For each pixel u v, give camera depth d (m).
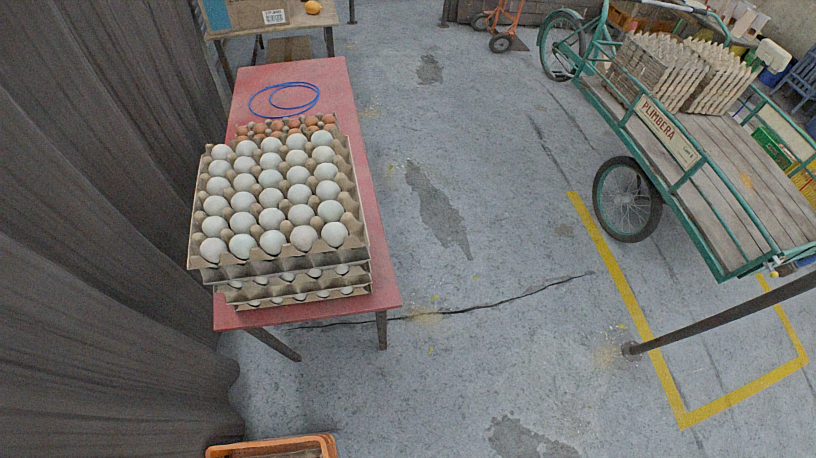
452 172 2.070
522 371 1.481
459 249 1.795
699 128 1.618
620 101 1.629
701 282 1.789
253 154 0.692
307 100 1.245
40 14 0.423
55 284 0.463
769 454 1.259
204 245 0.562
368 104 2.363
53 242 0.548
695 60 1.351
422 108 2.376
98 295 0.570
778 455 1.253
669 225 1.994
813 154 1.343
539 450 1.294
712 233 1.232
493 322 1.599
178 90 1.128
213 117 1.492
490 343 1.544
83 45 0.641
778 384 1.464
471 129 2.293
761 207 1.346
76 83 0.555
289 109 1.212
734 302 1.730
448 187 2.006
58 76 0.513
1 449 0.305
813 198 1.596
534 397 1.419
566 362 1.512
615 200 1.738
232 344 1.445
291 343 1.475
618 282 1.754
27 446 0.345
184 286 1.020
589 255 1.832
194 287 1.075
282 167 0.675
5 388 0.334
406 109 2.358
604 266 1.802
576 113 2.508
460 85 2.567
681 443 1.309
